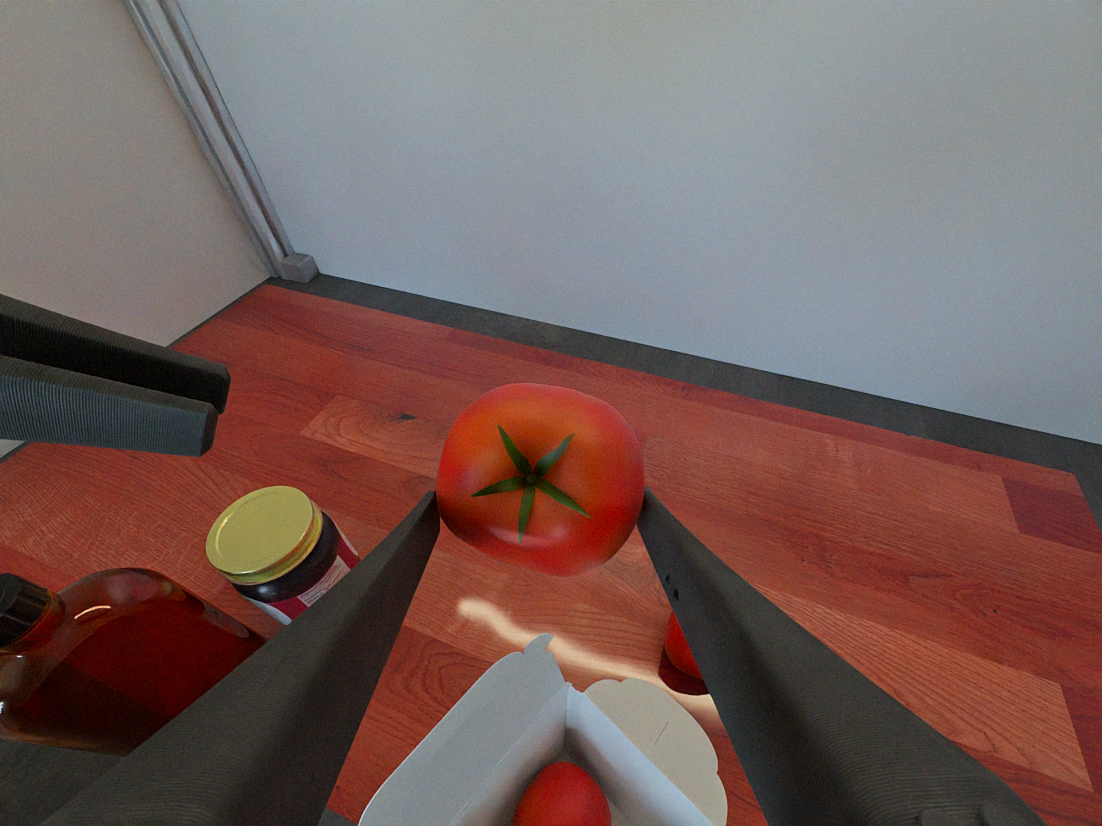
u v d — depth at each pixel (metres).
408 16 0.481
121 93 0.560
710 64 0.422
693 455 0.536
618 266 0.601
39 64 0.491
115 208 0.583
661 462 0.530
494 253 0.655
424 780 0.208
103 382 0.078
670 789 0.266
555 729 0.317
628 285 0.615
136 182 0.597
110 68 0.545
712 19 0.400
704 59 0.421
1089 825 0.318
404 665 0.389
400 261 0.730
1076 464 0.525
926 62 0.373
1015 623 0.408
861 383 0.597
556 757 0.345
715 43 0.410
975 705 0.366
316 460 0.535
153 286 0.645
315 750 0.064
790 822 0.059
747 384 0.617
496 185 0.580
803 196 0.470
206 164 0.669
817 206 0.472
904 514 0.482
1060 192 0.400
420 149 0.582
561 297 0.668
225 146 0.650
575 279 0.638
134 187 0.596
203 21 0.563
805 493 0.500
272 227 0.756
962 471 0.518
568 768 0.304
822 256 0.504
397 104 0.551
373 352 0.667
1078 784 0.333
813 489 0.503
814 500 0.494
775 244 0.513
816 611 0.416
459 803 0.247
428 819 0.227
